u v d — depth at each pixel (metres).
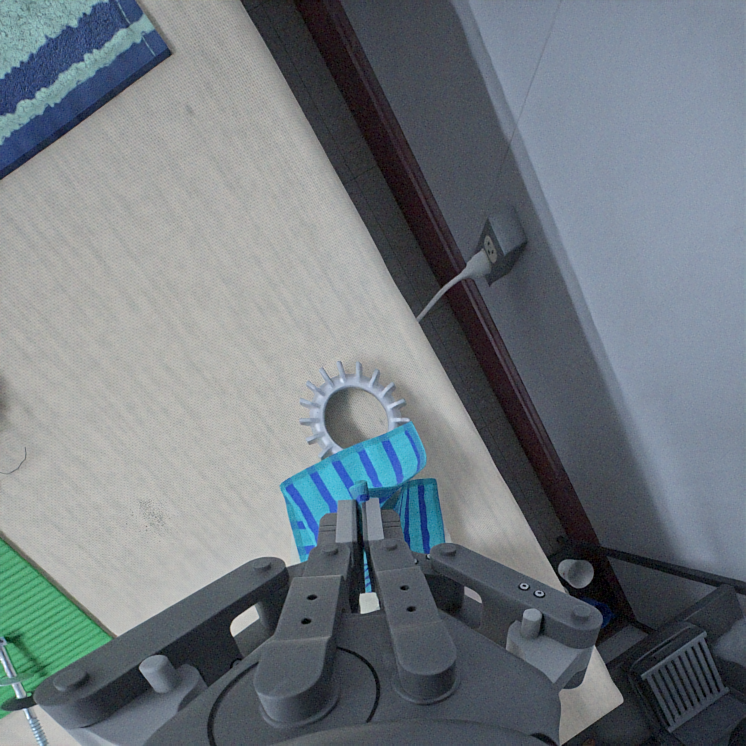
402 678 0.082
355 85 0.809
